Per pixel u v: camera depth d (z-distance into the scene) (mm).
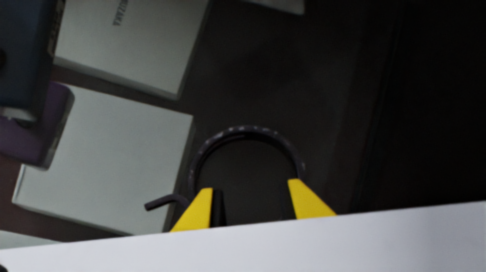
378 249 79
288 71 1037
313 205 180
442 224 84
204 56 1049
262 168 1036
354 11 1031
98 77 1059
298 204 183
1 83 482
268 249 84
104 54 992
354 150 1024
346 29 1031
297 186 198
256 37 1043
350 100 1027
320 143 1029
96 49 994
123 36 991
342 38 1031
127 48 990
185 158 1015
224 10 1048
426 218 86
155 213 980
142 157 984
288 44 1038
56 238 1059
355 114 1026
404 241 80
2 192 1069
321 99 1031
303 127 1032
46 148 728
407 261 75
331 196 1025
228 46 1046
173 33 985
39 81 491
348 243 82
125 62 989
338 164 1026
